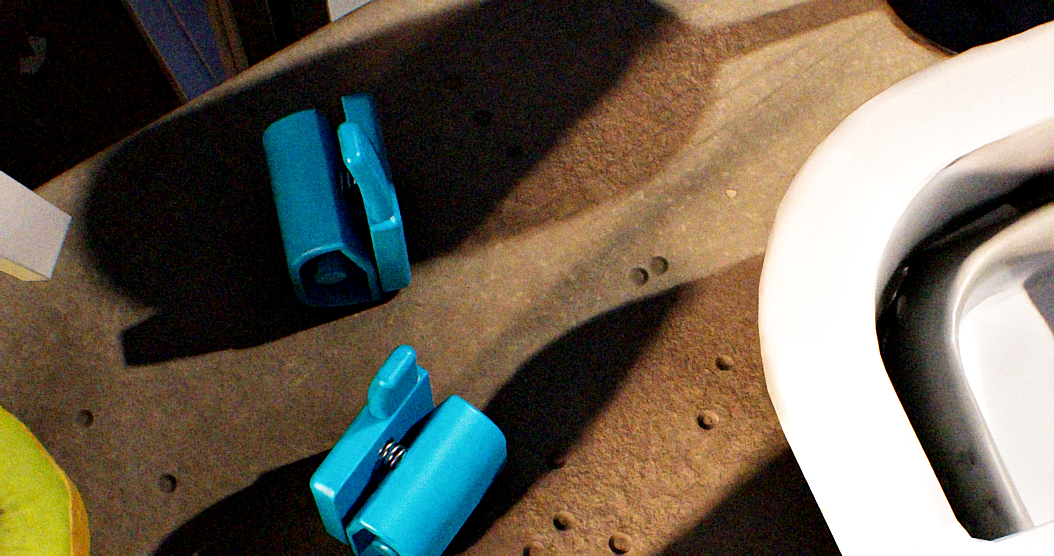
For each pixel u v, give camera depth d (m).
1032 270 0.463
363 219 0.483
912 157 0.432
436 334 0.496
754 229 0.509
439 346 0.496
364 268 0.479
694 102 0.517
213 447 0.485
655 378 0.497
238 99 0.511
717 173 0.512
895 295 0.458
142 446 0.485
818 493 0.414
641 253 0.505
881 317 0.454
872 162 0.431
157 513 0.480
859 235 0.426
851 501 0.411
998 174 0.452
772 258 0.425
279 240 0.501
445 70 0.516
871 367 0.419
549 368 0.496
